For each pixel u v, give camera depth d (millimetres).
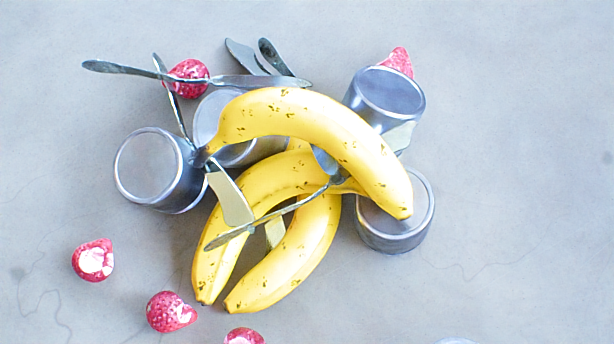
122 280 916
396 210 845
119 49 975
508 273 909
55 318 908
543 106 950
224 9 983
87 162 945
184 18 982
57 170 944
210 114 897
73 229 929
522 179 932
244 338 868
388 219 875
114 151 948
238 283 889
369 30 974
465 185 932
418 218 874
